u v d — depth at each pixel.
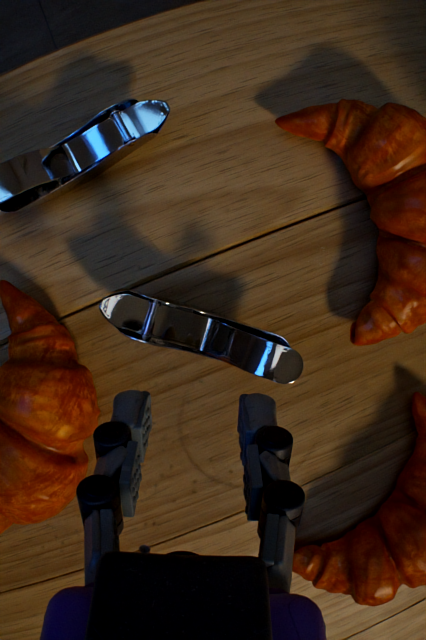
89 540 0.134
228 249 0.273
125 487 0.151
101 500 0.142
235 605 0.080
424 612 0.319
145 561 0.087
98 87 0.244
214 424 0.277
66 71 0.241
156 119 0.224
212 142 0.256
